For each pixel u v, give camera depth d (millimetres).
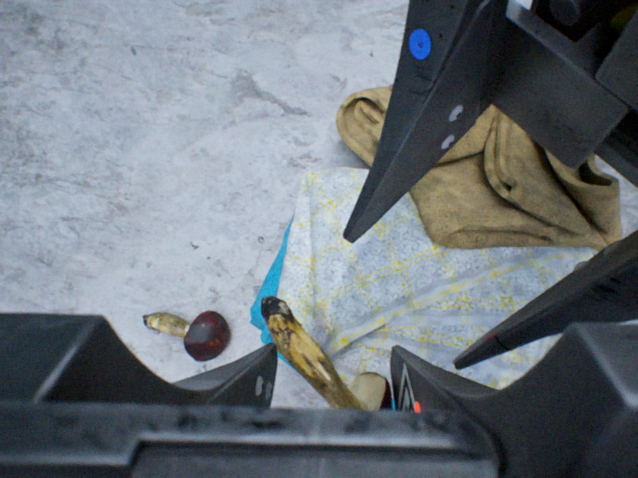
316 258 241
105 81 377
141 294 312
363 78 358
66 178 348
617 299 96
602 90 105
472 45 107
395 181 145
